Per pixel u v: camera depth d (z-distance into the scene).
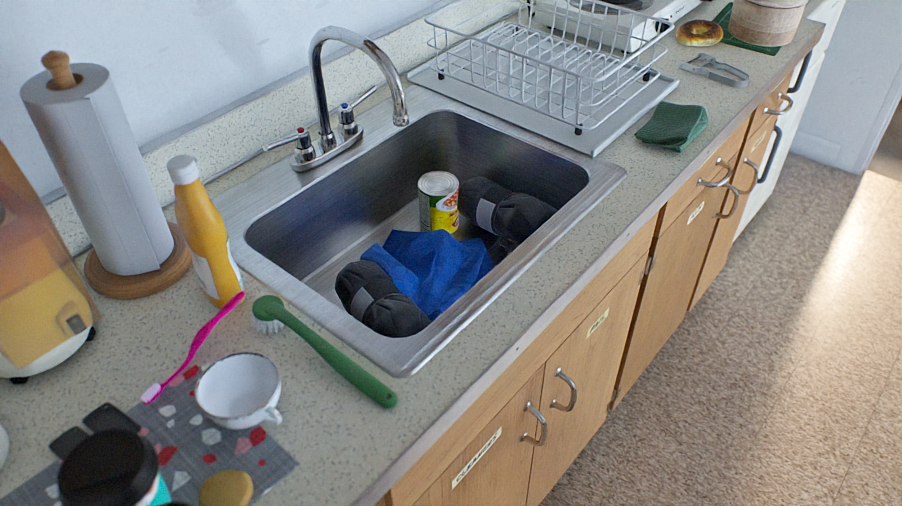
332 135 1.184
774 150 1.947
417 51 1.433
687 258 1.647
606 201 1.102
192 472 0.750
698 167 1.233
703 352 2.024
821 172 2.690
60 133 0.792
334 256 1.255
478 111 1.305
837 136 2.649
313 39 1.048
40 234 0.960
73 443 0.765
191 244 0.856
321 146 1.189
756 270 2.281
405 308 1.012
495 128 1.266
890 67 2.394
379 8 1.321
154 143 1.054
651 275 1.434
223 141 1.143
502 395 1.027
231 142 1.157
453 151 1.366
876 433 1.810
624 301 1.352
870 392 1.909
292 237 1.154
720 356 2.012
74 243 1.009
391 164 1.282
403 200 1.354
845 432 1.814
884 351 2.017
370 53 0.976
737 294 2.199
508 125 1.269
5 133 0.884
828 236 2.405
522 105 1.268
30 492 0.732
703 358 2.008
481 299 0.938
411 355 0.868
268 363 0.803
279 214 1.110
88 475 0.603
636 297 1.415
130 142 0.863
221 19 1.062
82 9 0.891
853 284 2.227
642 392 1.921
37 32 0.860
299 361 0.866
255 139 1.195
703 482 1.714
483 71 1.285
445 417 0.814
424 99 1.342
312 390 0.832
